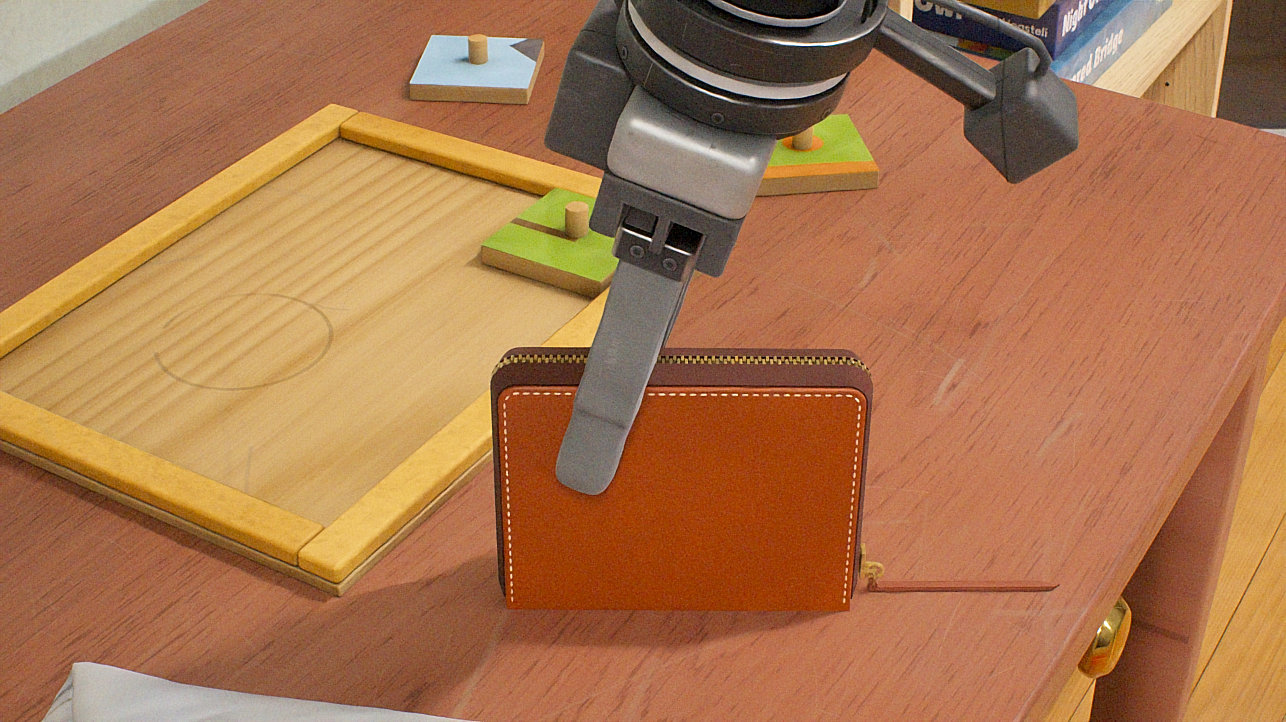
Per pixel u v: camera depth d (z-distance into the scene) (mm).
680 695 645
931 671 655
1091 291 855
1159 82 2002
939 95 1012
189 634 665
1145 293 855
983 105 542
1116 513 726
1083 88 1023
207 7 1099
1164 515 750
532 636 668
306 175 924
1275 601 1840
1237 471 1041
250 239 875
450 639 666
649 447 643
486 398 760
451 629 670
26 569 692
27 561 695
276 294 837
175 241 870
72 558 697
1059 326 832
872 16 527
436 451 732
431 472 721
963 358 811
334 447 747
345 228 883
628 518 658
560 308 829
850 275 864
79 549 702
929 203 918
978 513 726
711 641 667
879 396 788
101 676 610
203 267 855
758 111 527
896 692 647
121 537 708
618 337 586
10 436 742
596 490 632
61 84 1018
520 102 996
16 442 741
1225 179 943
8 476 737
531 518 658
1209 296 854
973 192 927
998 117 536
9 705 634
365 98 1003
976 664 658
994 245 887
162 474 718
